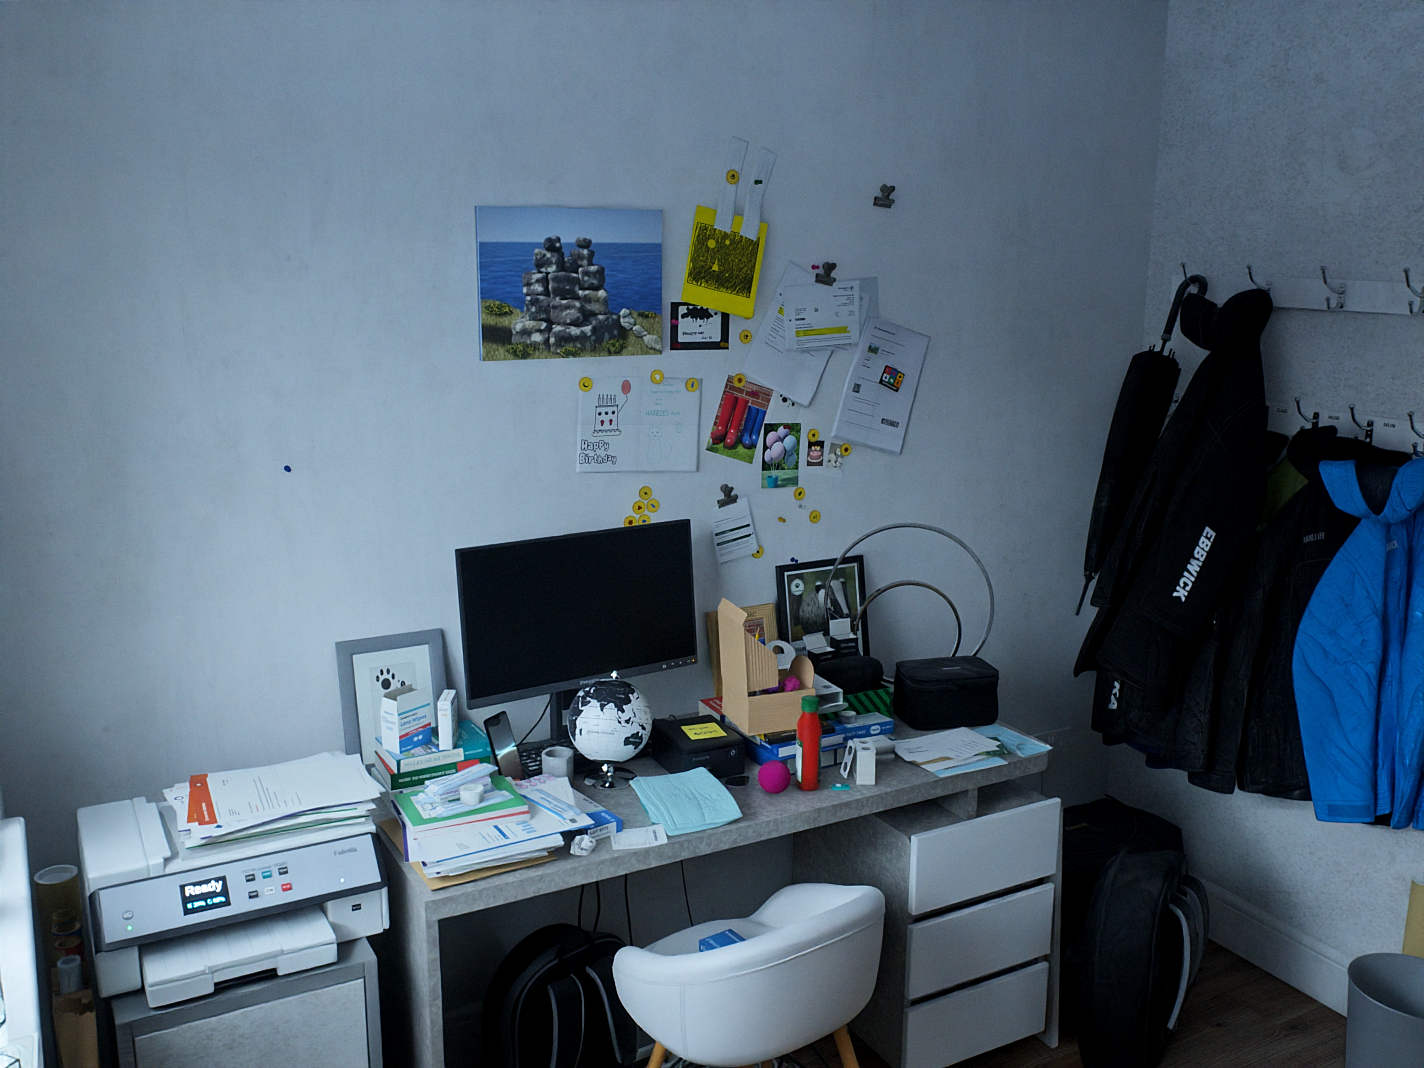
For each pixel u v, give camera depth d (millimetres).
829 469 3109
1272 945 3329
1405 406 2887
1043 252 3300
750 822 2458
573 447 2778
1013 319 3295
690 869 3145
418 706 2527
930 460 3255
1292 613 2950
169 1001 2004
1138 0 3288
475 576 2550
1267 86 3112
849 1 2889
